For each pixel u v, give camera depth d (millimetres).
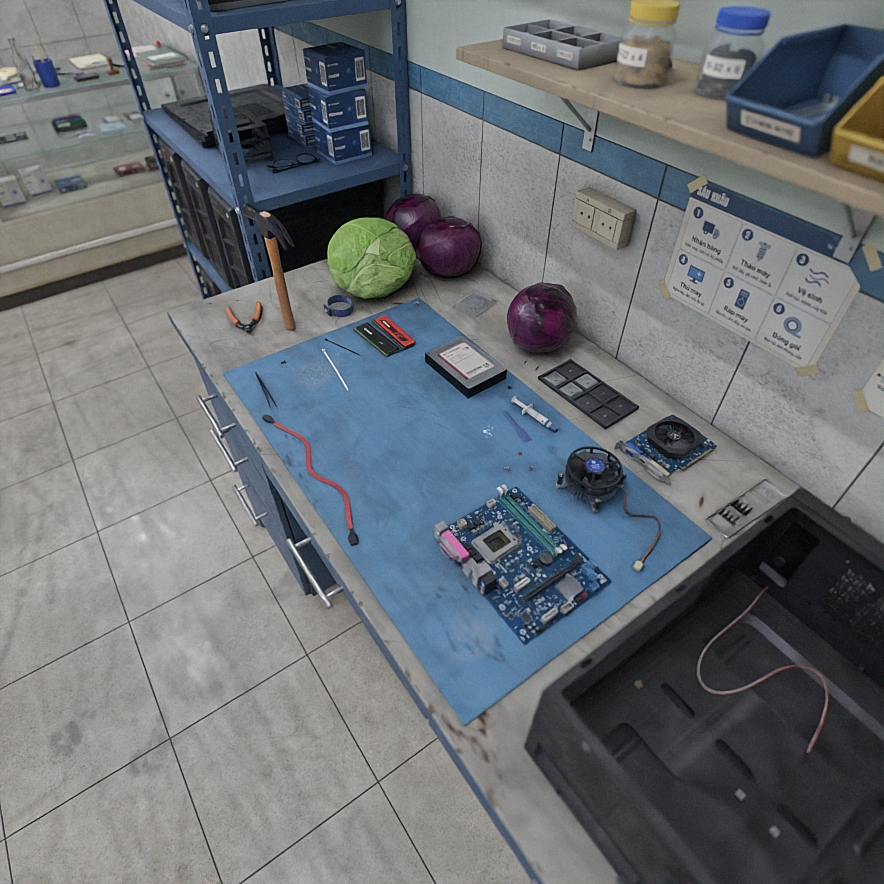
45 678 1637
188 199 1951
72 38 3581
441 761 1488
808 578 793
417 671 798
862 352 845
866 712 747
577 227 1163
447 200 1551
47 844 1363
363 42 1565
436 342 1307
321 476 1037
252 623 1752
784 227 863
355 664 1664
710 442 1085
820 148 604
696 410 1149
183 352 2672
